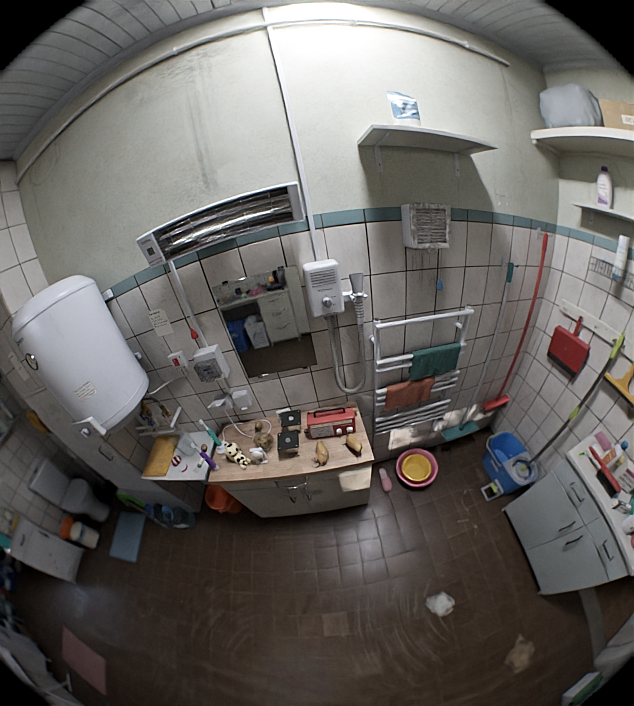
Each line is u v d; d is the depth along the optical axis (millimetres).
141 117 314
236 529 1355
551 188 501
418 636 590
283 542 1254
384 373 1098
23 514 629
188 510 1460
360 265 770
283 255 725
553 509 600
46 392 607
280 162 527
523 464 1076
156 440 1174
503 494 1128
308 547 1207
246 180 551
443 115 404
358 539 1202
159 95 279
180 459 1045
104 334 580
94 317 534
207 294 772
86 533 1029
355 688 378
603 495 336
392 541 1140
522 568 671
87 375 517
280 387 1085
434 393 1242
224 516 1449
